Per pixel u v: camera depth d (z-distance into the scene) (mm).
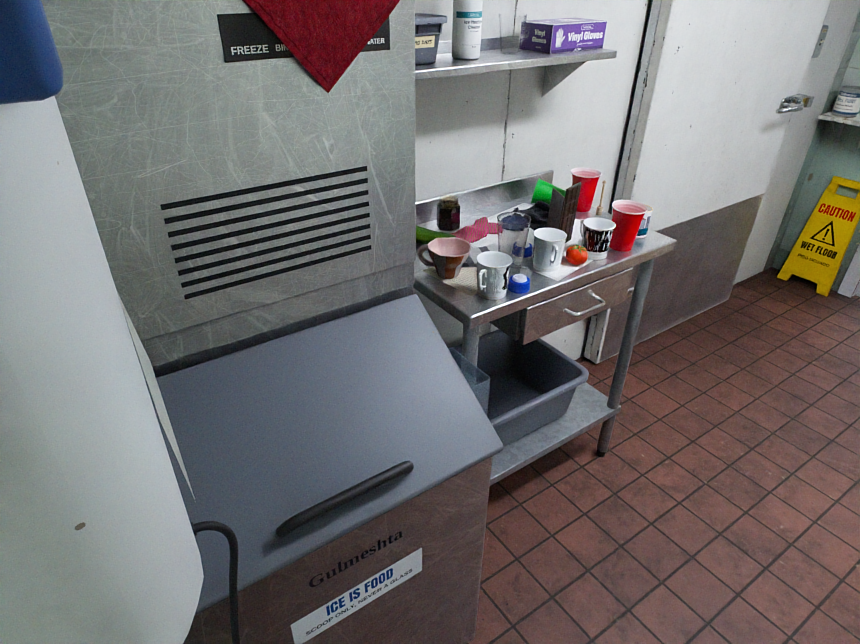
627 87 1993
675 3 1803
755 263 3305
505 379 2112
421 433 974
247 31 730
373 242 998
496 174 1826
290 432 903
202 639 821
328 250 953
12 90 122
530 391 2055
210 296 869
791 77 2408
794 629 1576
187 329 885
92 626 207
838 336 2824
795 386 2485
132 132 709
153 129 721
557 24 1492
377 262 1024
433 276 1432
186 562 247
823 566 1742
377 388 987
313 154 860
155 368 888
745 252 3159
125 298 797
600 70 1880
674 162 2201
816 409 2358
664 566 1737
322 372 968
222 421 877
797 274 3253
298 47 762
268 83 776
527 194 1922
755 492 1984
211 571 779
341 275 991
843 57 2785
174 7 675
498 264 1358
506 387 2073
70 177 163
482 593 1657
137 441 202
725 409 2353
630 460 2106
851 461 2112
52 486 174
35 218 148
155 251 791
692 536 1829
